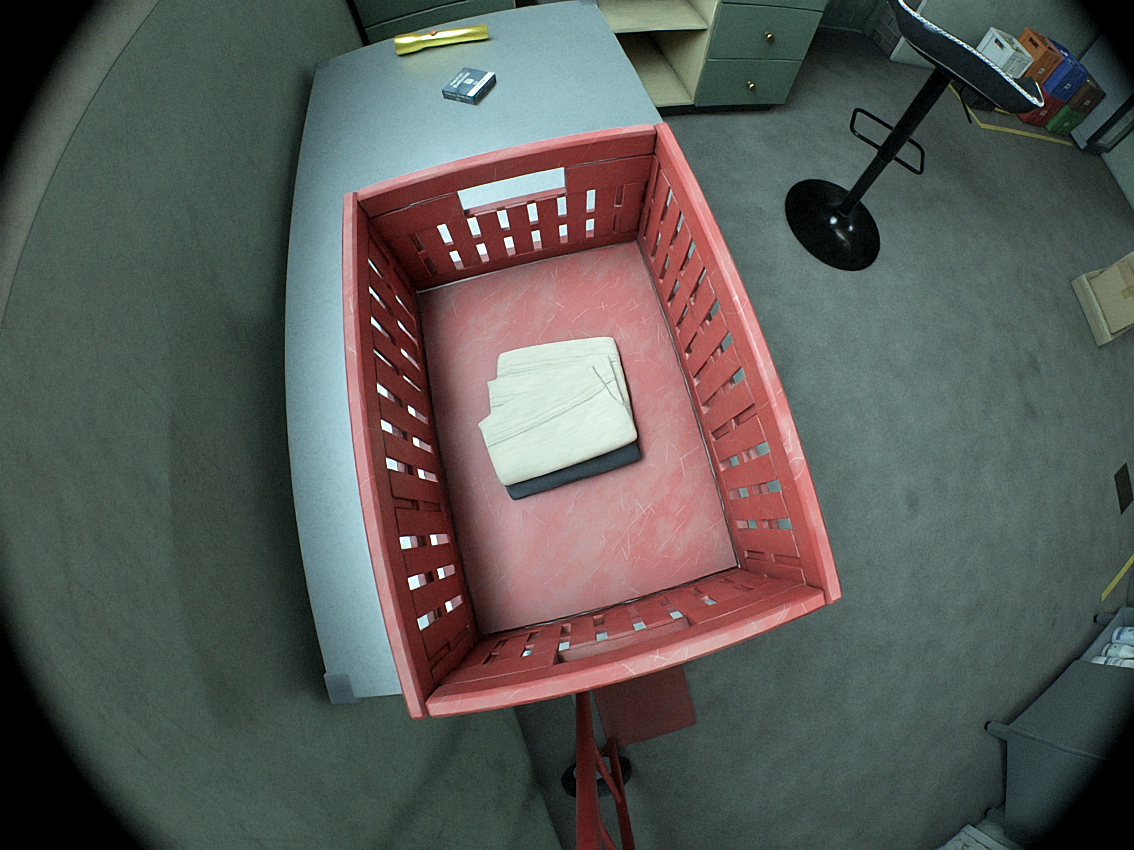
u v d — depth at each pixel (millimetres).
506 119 546
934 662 1122
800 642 1162
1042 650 1095
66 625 129
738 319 287
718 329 326
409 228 361
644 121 548
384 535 245
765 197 1581
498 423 396
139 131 238
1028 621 1136
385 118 551
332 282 476
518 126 542
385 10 907
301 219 502
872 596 1195
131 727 145
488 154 317
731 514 388
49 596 124
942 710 1069
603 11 1238
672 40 1524
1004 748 990
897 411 1360
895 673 1120
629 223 446
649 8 1252
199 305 336
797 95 1779
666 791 1036
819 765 1044
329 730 356
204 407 327
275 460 430
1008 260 1577
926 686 1100
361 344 278
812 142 1686
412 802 436
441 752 584
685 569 388
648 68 1624
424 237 379
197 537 280
